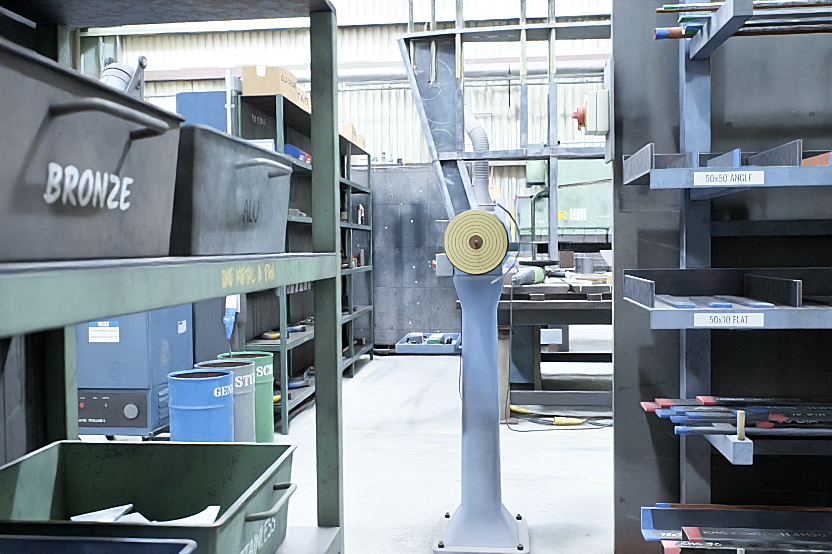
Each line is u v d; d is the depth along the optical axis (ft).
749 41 8.639
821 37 8.558
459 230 8.271
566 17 42.767
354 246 25.289
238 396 12.844
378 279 25.224
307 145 20.286
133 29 44.710
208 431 11.763
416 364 23.630
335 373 4.518
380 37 43.952
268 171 3.931
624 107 8.799
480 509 9.128
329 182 4.489
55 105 2.042
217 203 3.299
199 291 2.490
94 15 4.510
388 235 25.204
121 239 2.497
